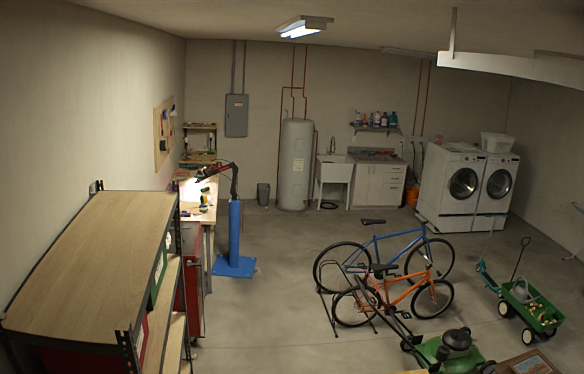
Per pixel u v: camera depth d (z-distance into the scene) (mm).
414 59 6541
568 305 3932
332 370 3131
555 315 3355
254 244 5303
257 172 6798
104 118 2128
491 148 5706
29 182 1219
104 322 994
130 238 1496
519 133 6819
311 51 6249
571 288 4308
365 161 6348
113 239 1473
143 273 1265
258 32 3968
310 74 6374
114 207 1777
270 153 6721
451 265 4411
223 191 6817
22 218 1159
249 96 6345
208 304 3931
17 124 1103
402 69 6571
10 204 1071
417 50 4862
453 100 6904
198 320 3192
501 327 3665
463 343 2994
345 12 1847
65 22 1404
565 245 5502
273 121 6545
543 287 4395
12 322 892
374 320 3836
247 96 6245
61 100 1483
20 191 1147
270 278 4511
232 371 3046
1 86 958
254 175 6807
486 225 6031
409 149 7089
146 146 3384
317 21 2147
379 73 6537
